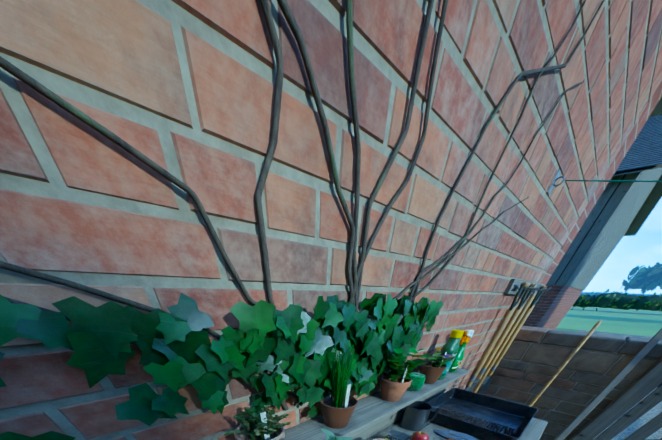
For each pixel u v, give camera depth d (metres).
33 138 0.201
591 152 1.034
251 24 0.243
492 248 0.896
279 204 0.348
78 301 0.247
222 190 0.297
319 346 0.500
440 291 0.813
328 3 0.273
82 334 0.256
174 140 0.251
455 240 0.707
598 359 1.723
